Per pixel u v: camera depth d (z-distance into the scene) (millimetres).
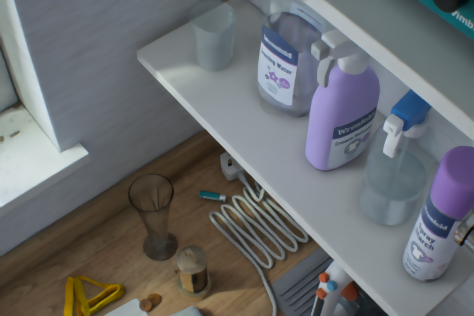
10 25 948
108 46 1036
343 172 930
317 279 1243
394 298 827
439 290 833
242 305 1217
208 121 976
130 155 1260
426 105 725
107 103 1122
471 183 678
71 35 971
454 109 546
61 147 1118
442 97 550
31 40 927
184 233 1297
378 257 859
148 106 1200
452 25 571
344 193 912
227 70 1030
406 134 765
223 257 1270
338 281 1006
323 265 1259
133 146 1248
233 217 1318
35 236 1219
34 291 1223
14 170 1103
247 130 968
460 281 840
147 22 1058
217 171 1376
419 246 791
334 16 610
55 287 1229
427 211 745
